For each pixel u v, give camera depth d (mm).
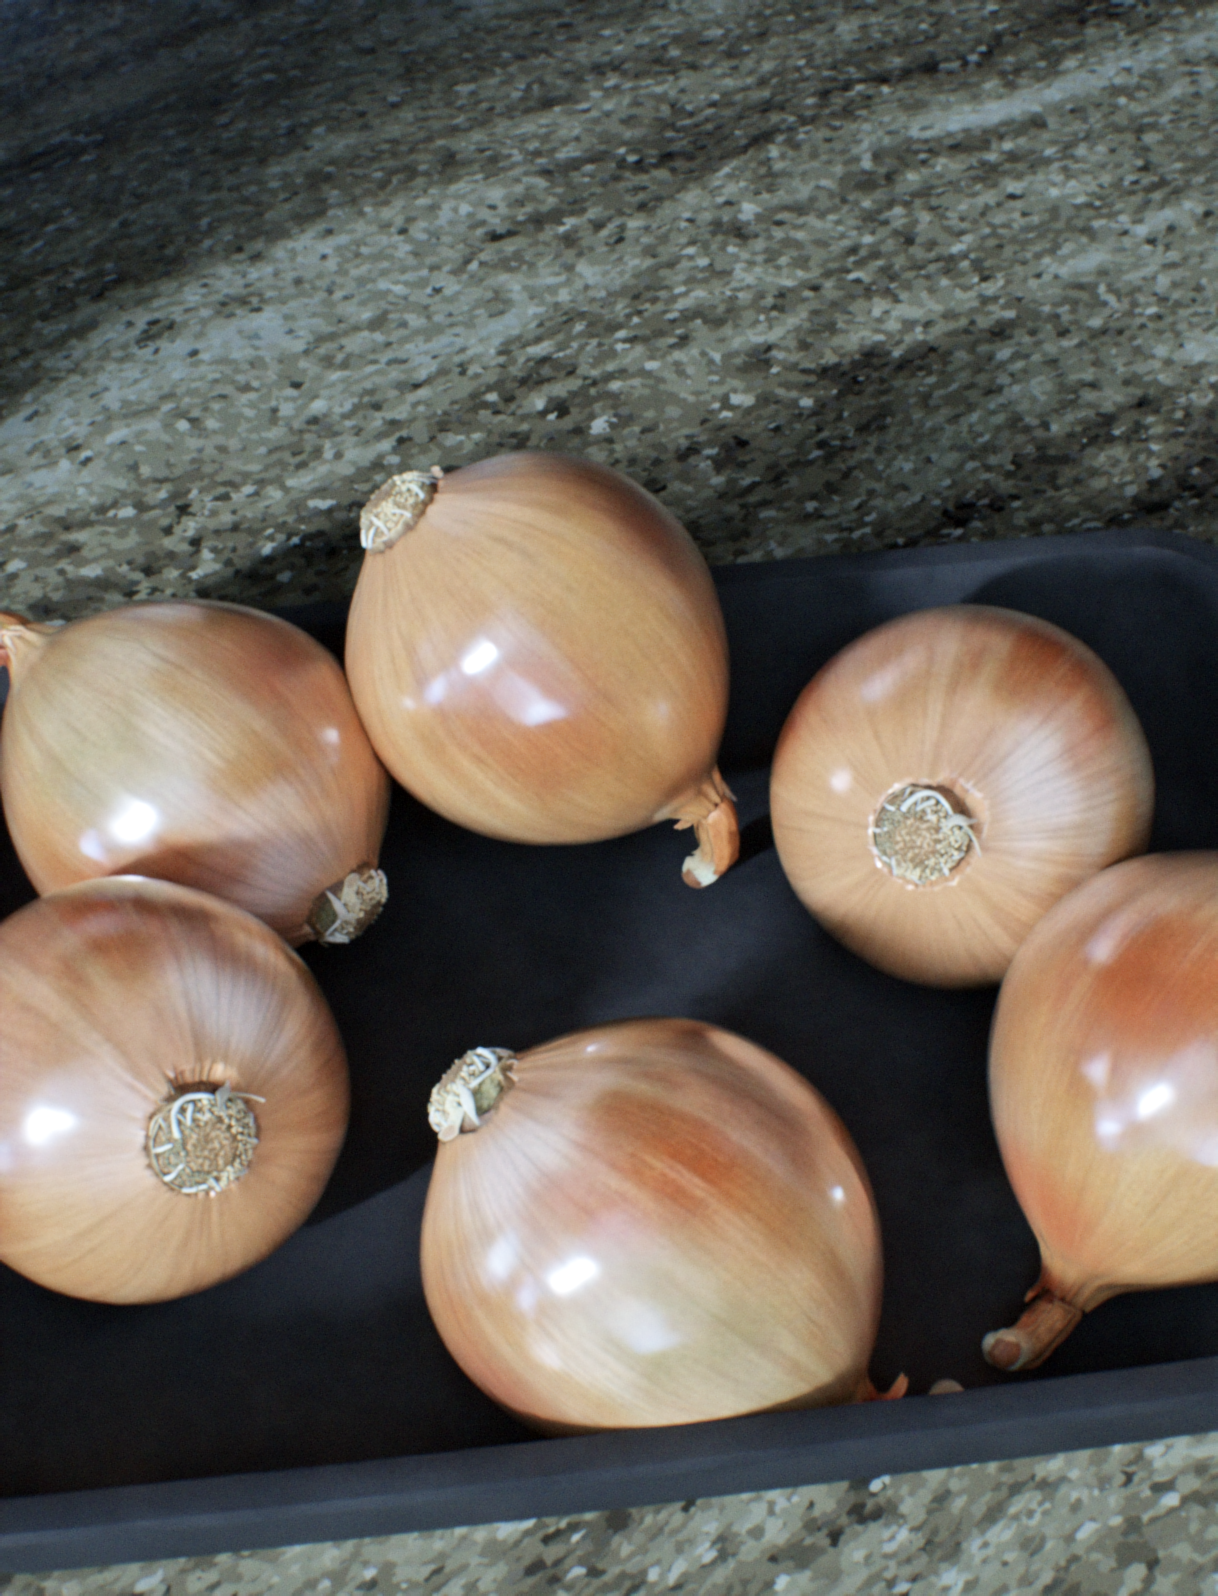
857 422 650
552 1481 392
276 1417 447
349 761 481
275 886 475
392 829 548
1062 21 798
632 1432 396
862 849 467
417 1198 480
